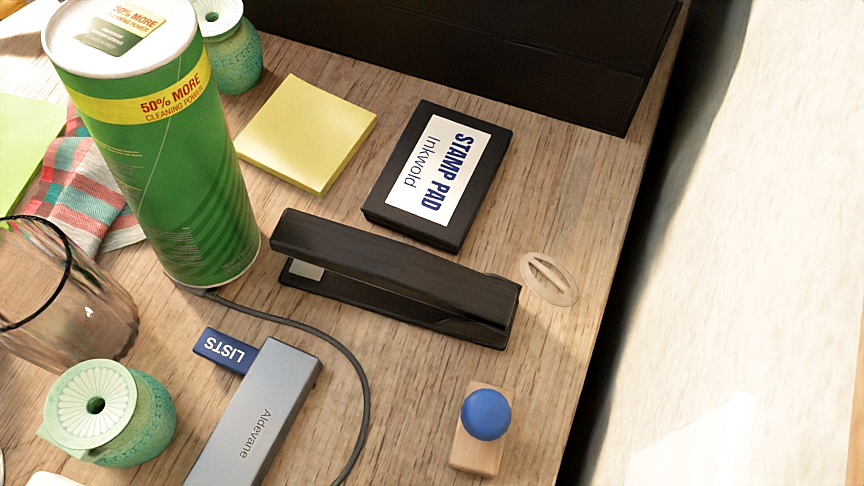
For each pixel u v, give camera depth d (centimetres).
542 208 45.9
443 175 44.9
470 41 45.5
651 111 49.6
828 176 18.5
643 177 65.4
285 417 37.6
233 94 50.3
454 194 44.3
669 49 52.3
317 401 39.9
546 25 41.8
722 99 38.1
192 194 34.9
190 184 34.3
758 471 16.6
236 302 42.8
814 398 15.0
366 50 50.4
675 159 48.3
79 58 28.3
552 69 44.9
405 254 38.5
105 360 34.3
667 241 40.2
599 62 43.0
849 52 20.2
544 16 41.3
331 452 38.6
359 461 38.4
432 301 38.5
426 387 40.3
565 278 43.5
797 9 28.1
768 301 19.9
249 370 38.9
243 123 49.2
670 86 69.2
